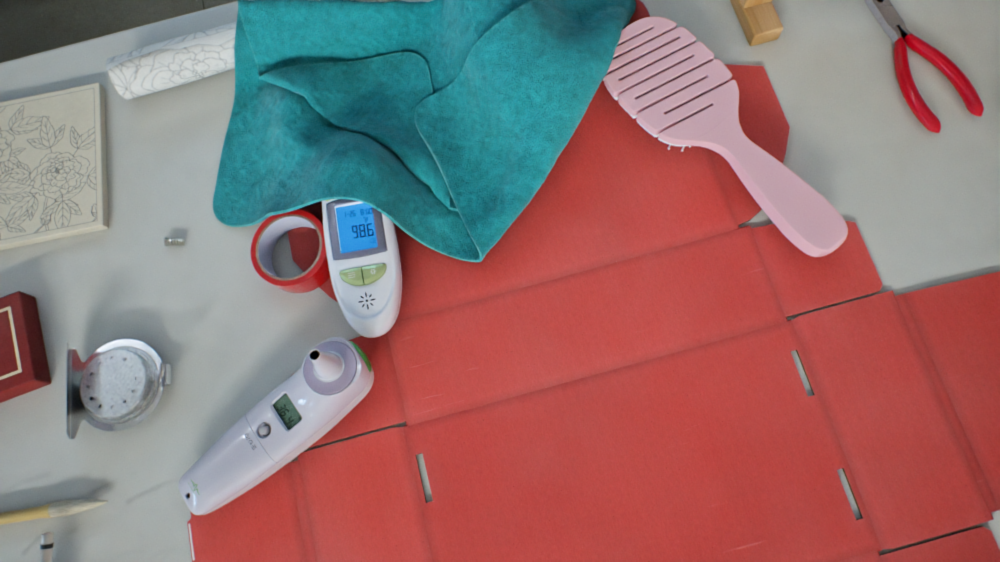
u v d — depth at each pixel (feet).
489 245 1.659
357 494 1.556
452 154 1.746
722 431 1.553
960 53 1.792
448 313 1.662
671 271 1.661
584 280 1.667
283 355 1.664
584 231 1.701
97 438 1.632
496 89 1.680
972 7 1.828
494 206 1.685
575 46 1.672
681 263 1.665
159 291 1.726
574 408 1.584
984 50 1.791
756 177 1.618
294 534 1.540
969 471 1.503
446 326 1.653
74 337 1.705
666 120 1.670
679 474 1.532
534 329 1.640
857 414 1.547
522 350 1.627
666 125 1.667
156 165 1.825
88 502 1.566
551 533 1.512
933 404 1.545
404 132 1.752
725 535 1.492
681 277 1.656
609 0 1.803
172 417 1.637
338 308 1.690
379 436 1.589
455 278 1.685
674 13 1.870
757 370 1.586
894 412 1.544
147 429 1.632
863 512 1.491
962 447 1.517
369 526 1.536
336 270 1.591
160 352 1.683
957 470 1.504
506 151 1.713
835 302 1.620
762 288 1.638
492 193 1.706
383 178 1.623
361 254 1.584
